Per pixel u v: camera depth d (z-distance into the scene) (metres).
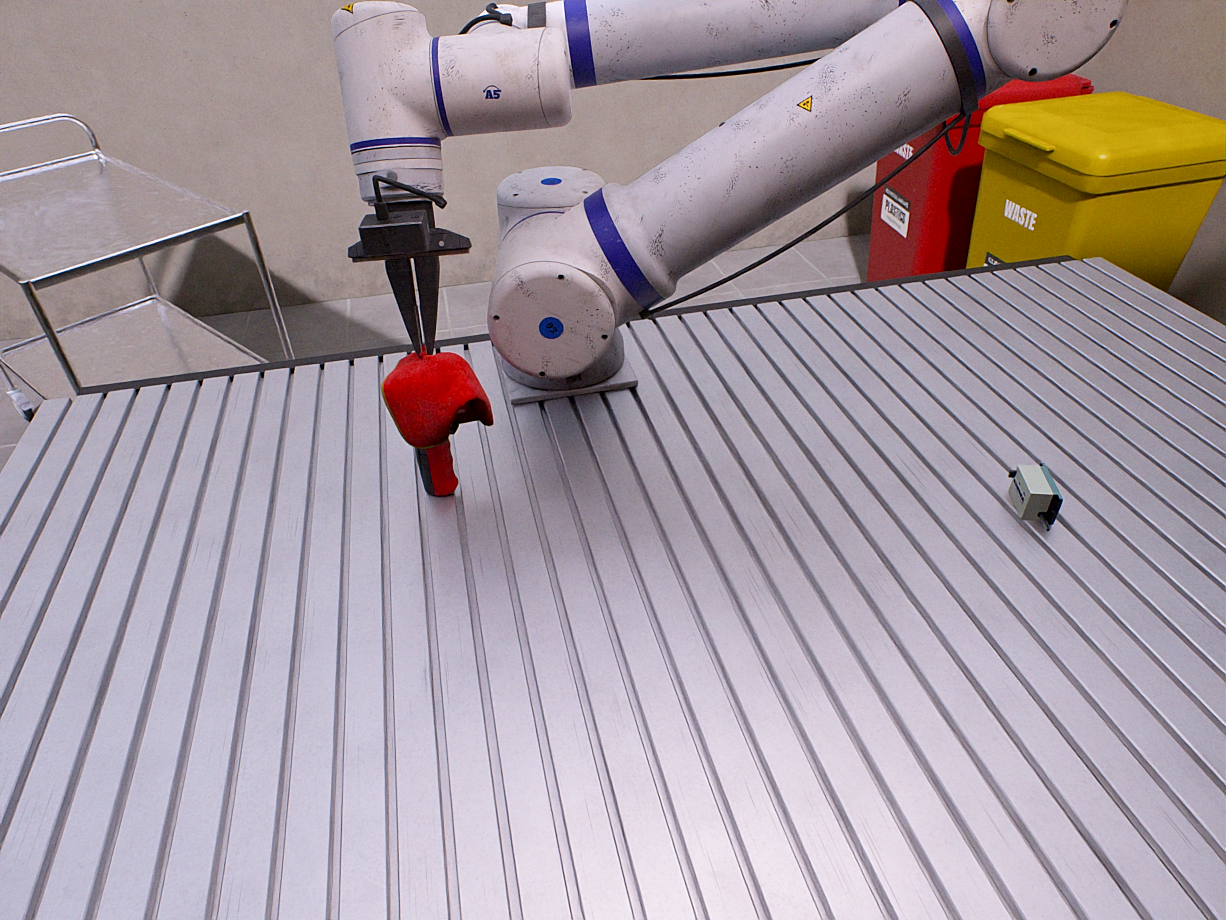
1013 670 0.825
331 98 2.984
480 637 0.884
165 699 0.818
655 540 0.980
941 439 1.131
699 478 1.072
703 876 0.663
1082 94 2.595
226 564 0.987
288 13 2.801
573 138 3.263
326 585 0.937
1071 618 0.868
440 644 0.862
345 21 0.843
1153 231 2.185
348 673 0.836
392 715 0.808
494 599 0.911
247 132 2.989
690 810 0.708
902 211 2.885
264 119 2.976
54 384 2.489
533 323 0.979
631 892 0.666
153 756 0.767
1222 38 2.257
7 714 0.810
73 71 2.764
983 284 1.501
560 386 1.227
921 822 0.693
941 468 1.073
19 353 2.650
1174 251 2.252
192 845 0.697
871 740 0.757
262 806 0.723
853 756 0.744
